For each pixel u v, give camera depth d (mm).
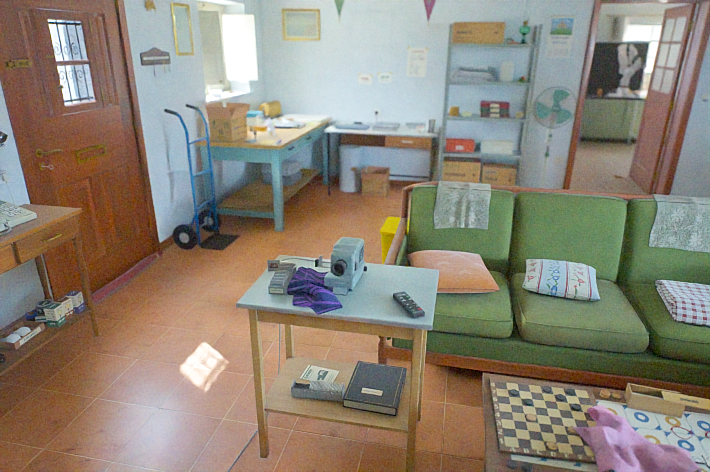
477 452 2131
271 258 4011
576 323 2305
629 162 7411
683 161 5322
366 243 4329
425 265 2593
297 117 5621
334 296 1779
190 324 3068
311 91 5863
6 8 2562
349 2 5429
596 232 2734
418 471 2033
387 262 2478
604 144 8728
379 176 5516
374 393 2029
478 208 2839
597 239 2739
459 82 5095
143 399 2424
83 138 3162
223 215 4985
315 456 2101
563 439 1575
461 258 2642
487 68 5385
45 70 2833
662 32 5873
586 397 1764
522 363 2416
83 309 2836
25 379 2557
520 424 1635
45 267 2950
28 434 2202
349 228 4673
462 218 2849
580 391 1794
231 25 5220
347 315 1717
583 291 2424
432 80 5544
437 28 5344
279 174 4372
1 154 2605
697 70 4983
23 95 2705
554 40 5152
